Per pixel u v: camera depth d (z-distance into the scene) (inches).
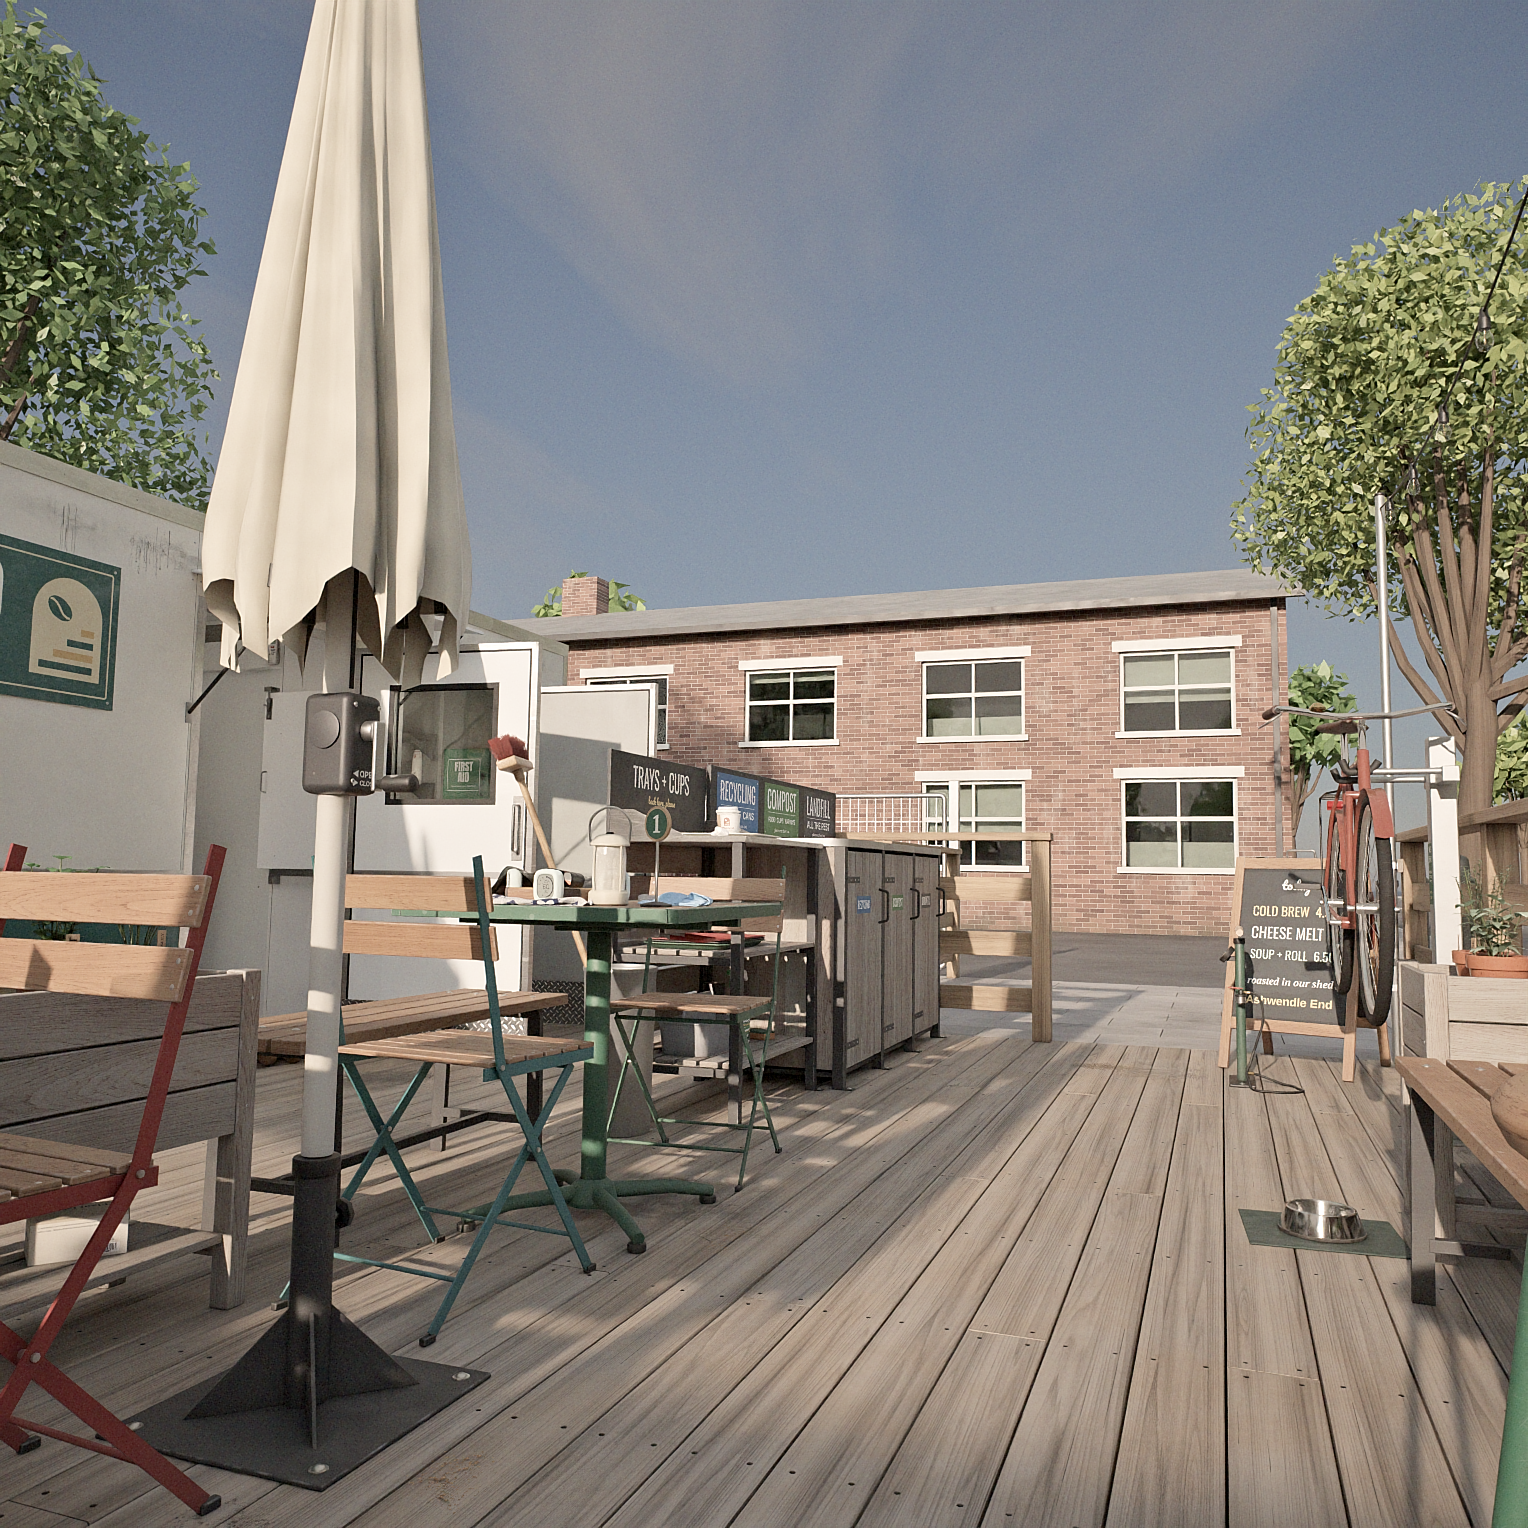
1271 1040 227.30
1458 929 154.60
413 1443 68.38
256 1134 147.00
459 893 88.90
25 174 382.36
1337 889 191.76
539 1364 79.60
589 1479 64.66
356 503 69.83
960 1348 83.41
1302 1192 126.75
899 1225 112.62
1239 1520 61.48
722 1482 64.53
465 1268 86.19
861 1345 83.66
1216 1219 116.20
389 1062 203.28
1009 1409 73.94
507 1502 62.18
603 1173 114.05
